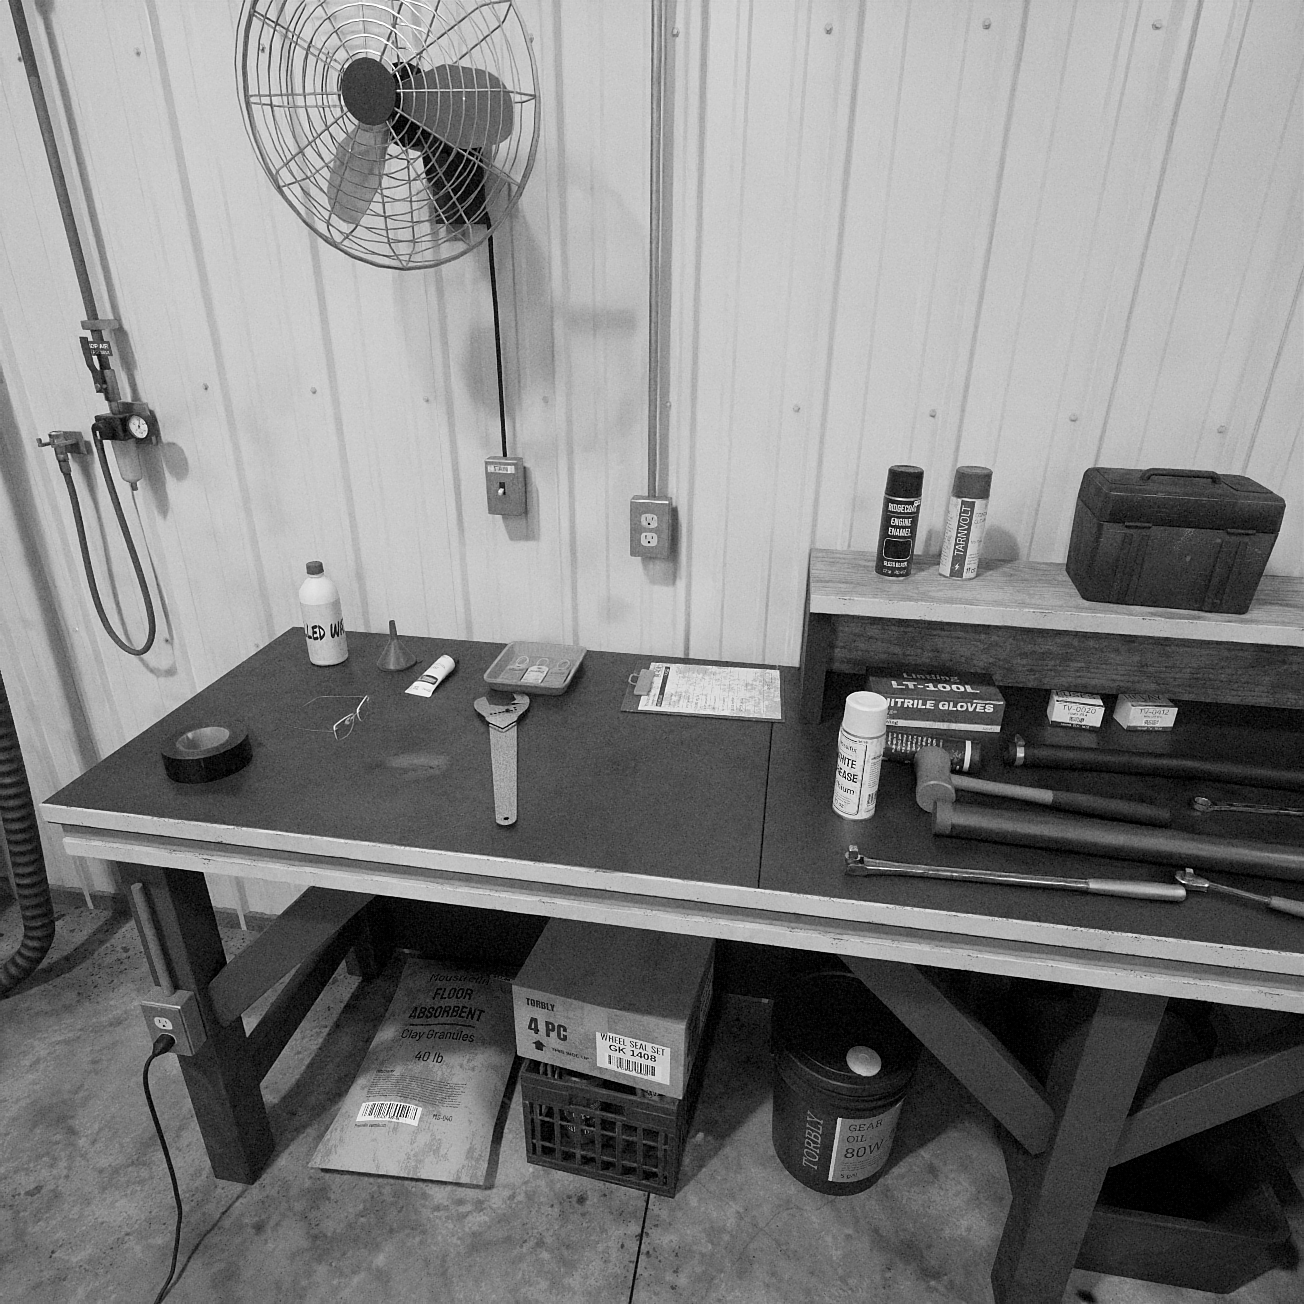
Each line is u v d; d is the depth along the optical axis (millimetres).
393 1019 2098
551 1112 1972
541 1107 1912
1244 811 1381
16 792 2090
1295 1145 1586
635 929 1855
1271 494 1366
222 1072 1684
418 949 2402
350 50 1275
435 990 2164
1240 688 1706
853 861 1220
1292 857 1203
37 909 2212
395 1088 1902
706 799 1398
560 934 1840
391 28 1206
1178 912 1163
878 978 1333
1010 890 1201
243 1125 1769
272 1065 1905
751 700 1706
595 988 1704
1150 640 1697
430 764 1488
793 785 1438
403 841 1290
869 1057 1697
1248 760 1524
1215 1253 1588
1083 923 1142
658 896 1237
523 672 1803
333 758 1503
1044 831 1263
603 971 1745
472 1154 1821
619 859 1256
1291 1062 1266
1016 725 1632
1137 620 1418
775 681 1785
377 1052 2007
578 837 1303
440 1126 1848
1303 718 1667
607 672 1826
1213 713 1683
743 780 1450
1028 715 1669
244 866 1360
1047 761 1477
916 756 1447
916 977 1319
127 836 1388
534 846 1282
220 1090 1700
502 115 1290
